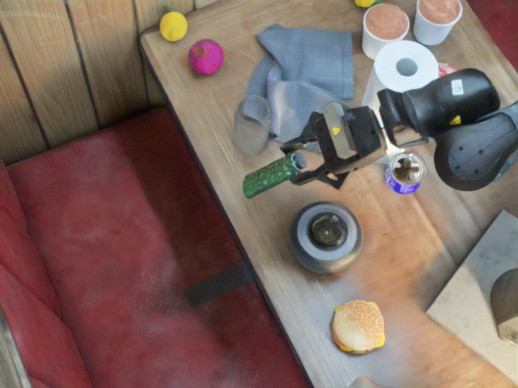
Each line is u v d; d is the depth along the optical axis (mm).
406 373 1537
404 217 1669
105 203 1978
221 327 1862
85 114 2037
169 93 1768
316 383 1523
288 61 1769
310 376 1528
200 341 1847
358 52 1830
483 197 1694
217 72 1795
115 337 1844
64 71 1844
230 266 1926
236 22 1852
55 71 1829
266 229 1646
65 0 1641
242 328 1863
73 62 1830
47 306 1724
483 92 1291
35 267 1726
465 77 1301
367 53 1818
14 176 2005
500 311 1548
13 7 1590
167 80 1782
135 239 1945
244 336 1855
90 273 1906
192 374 1814
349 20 1866
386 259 1630
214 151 1715
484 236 1638
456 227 1664
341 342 1528
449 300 1580
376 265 1624
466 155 1221
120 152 2039
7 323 1236
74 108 1991
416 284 1610
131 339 1844
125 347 1835
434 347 1559
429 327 1575
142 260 1926
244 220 1653
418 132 1325
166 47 1817
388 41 1736
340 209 1593
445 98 1301
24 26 1652
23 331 1311
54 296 1803
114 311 1870
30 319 1413
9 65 1737
